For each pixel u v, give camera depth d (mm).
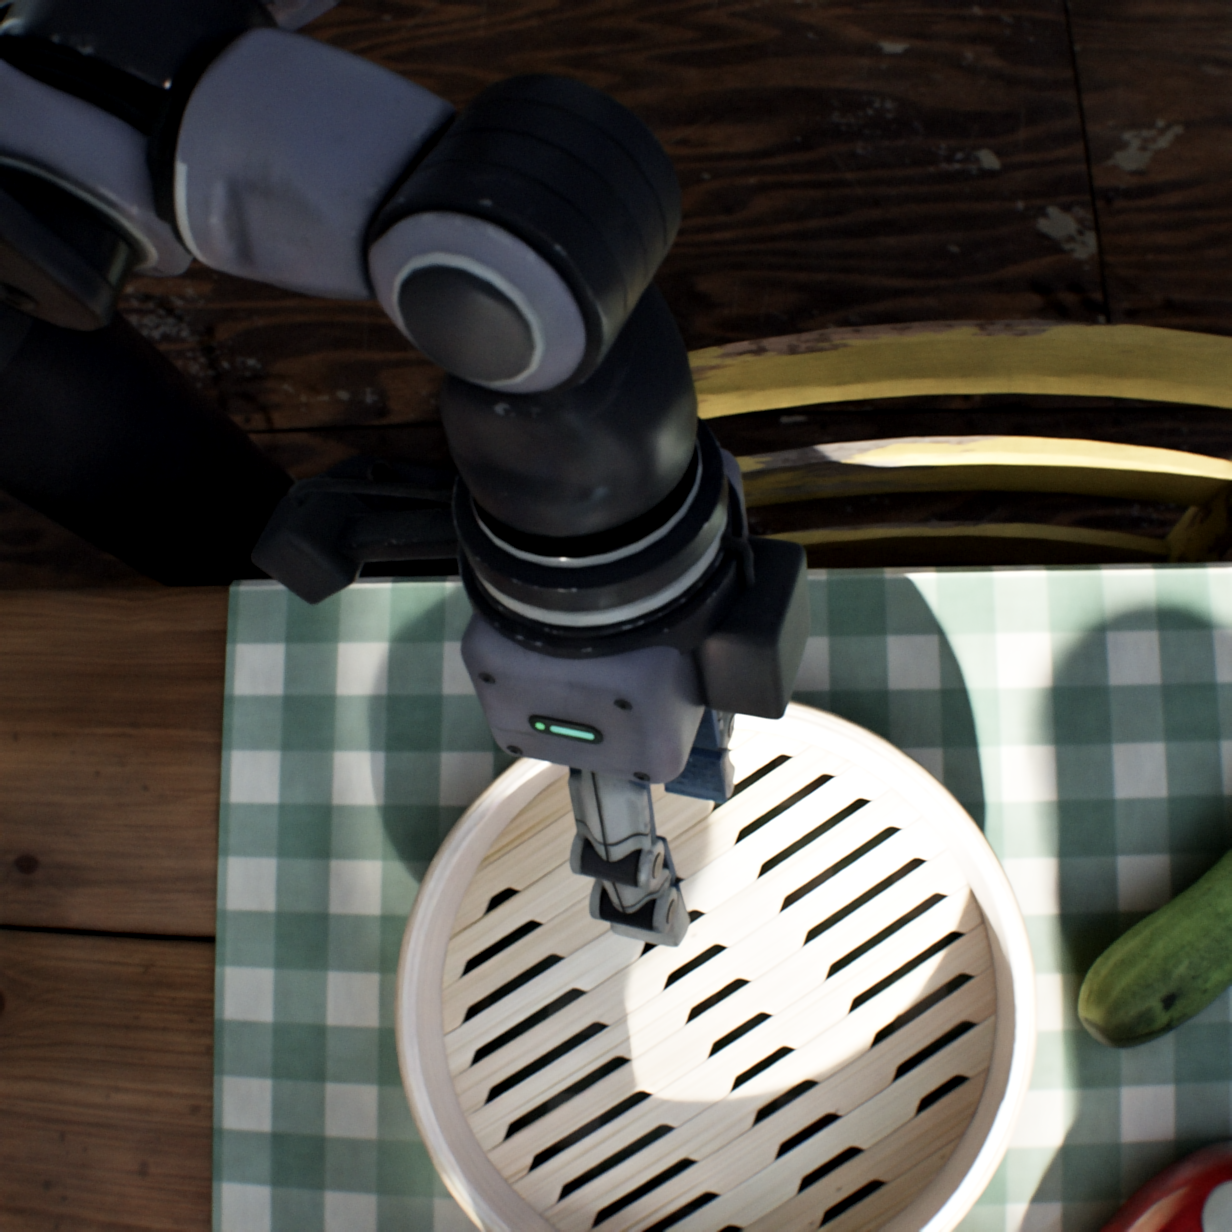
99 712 664
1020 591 627
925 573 634
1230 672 608
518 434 287
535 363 260
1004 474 696
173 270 298
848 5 1541
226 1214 604
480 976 599
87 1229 610
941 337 553
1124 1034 542
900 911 586
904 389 607
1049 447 663
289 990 624
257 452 913
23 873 651
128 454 728
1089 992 554
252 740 651
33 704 669
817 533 788
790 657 348
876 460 675
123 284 291
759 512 1423
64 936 642
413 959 557
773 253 1483
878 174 1490
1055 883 597
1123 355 559
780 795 602
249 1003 625
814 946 586
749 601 336
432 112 274
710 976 589
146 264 299
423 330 261
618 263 255
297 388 1510
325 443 1492
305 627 660
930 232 1469
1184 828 596
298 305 1532
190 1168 612
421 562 1334
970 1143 541
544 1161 596
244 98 258
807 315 1463
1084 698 613
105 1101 623
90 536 802
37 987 638
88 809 654
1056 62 1498
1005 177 1474
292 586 382
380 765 642
